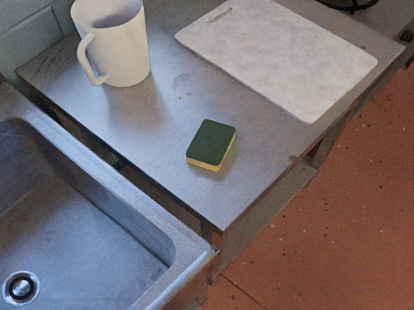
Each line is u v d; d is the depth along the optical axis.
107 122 0.823
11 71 0.895
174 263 0.685
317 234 1.630
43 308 0.907
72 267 0.955
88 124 0.821
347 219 1.661
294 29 0.941
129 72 0.824
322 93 0.848
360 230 1.637
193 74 0.885
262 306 1.501
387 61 0.909
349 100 0.853
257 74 0.872
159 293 0.660
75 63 0.902
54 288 0.930
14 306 0.908
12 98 0.855
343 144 1.836
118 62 0.785
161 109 0.839
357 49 0.912
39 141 0.899
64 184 1.062
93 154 0.785
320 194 1.715
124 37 0.728
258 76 0.869
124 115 0.832
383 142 1.843
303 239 1.619
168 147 0.795
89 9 0.774
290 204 1.693
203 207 0.734
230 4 0.982
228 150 0.786
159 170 0.770
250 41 0.920
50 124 0.820
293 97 0.842
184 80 0.877
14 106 0.844
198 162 0.758
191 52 0.917
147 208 0.733
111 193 0.761
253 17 0.960
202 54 0.900
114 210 0.891
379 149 1.825
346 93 0.862
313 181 1.745
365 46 0.932
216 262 1.150
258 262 1.574
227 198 0.743
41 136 0.834
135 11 0.789
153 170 0.770
